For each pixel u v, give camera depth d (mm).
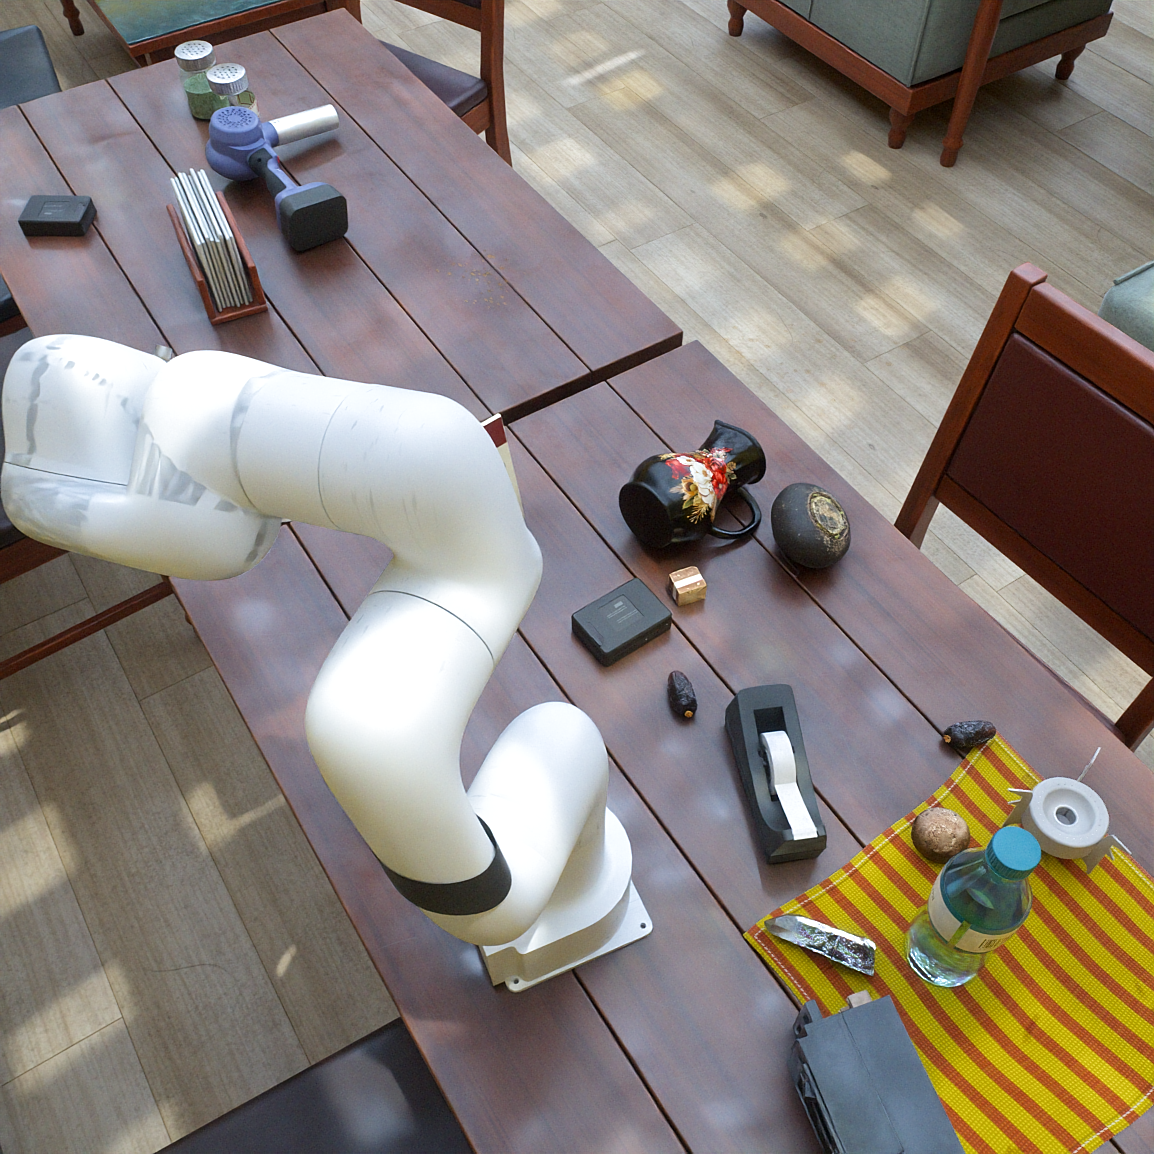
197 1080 1607
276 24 2618
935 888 863
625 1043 913
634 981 943
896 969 947
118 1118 1578
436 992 938
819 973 945
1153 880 991
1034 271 1307
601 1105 885
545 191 2873
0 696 1988
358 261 1514
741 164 2938
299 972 1697
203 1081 1606
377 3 3455
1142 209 2814
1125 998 931
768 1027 920
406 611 588
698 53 3270
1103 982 939
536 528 1235
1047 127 3033
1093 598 1399
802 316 2580
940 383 2447
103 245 1537
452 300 1465
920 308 2595
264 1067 1617
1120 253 2711
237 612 1170
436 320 1441
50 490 632
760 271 2678
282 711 1099
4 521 1635
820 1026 852
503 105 2416
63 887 1779
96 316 1450
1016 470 1410
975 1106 883
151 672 2016
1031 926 968
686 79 3186
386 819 597
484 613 604
